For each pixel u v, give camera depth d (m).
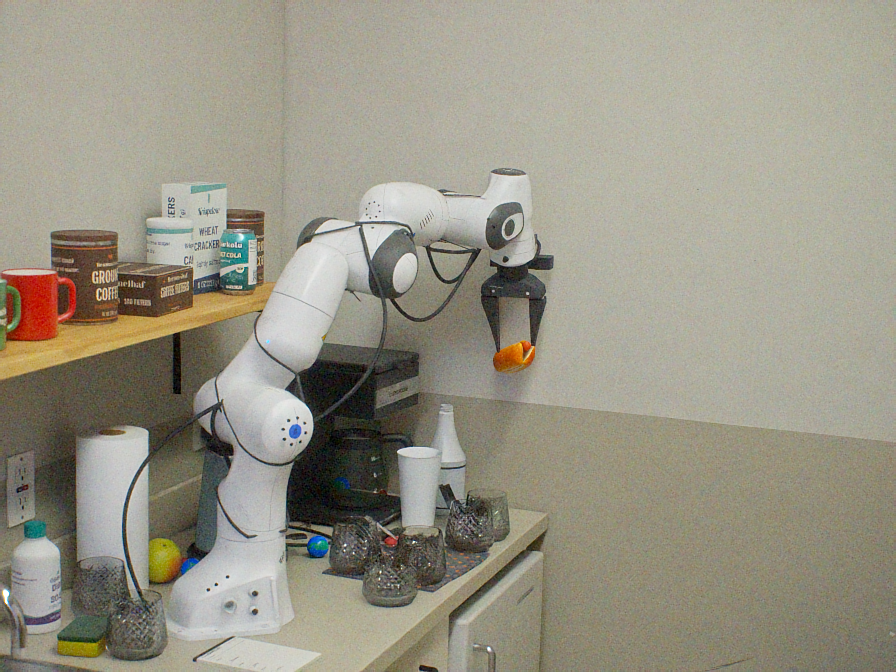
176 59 2.917
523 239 3.011
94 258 2.431
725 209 3.054
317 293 2.511
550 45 3.129
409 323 3.318
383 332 2.545
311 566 2.855
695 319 3.105
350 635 2.506
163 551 2.711
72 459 2.702
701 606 3.184
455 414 3.311
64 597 2.647
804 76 2.968
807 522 3.085
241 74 3.158
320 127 3.325
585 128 3.128
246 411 2.447
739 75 3.009
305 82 3.322
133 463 2.595
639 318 3.144
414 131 3.253
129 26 2.758
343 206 3.332
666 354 3.136
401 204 2.641
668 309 3.121
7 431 2.521
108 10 2.692
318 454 3.222
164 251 2.701
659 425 3.161
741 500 3.124
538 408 3.245
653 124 3.080
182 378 3.037
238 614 2.505
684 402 3.137
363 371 3.025
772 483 3.098
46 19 2.527
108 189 2.738
